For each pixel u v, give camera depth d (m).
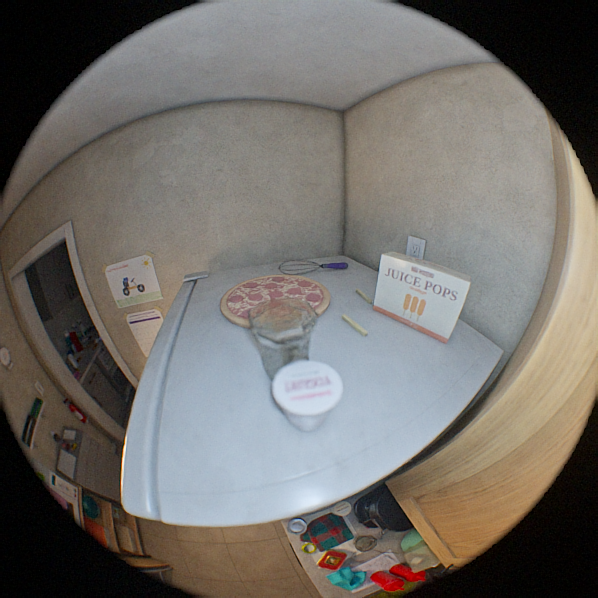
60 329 0.945
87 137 0.197
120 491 0.472
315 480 0.132
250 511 0.097
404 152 0.417
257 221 0.730
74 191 0.314
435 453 0.170
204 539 0.474
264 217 0.732
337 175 0.738
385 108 0.384
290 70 0.286
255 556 0.418
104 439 0.871
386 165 0.508
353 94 0.413
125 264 0.586
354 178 0.692
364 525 0.341
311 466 0.147
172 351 0.322
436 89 0.183
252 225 0.730
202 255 0.712
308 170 0.691
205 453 0.151
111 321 0.647
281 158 0.634
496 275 0.271
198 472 0.127
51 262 0.709
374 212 0.645
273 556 0.438
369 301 0.446
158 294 0.703
